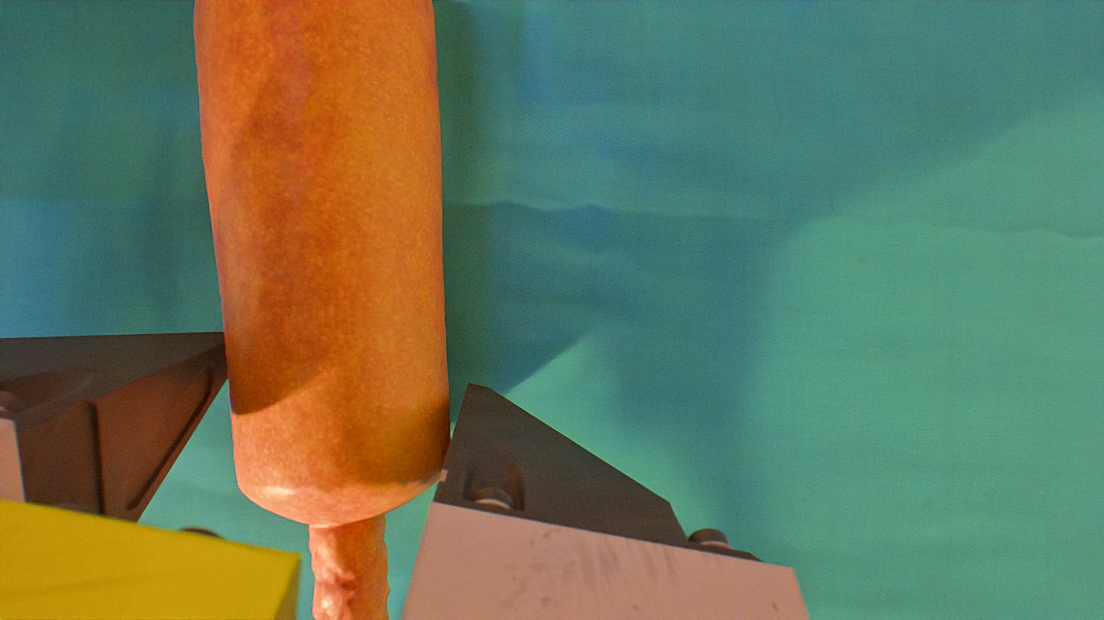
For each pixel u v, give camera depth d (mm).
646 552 83
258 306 119
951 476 157
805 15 162
